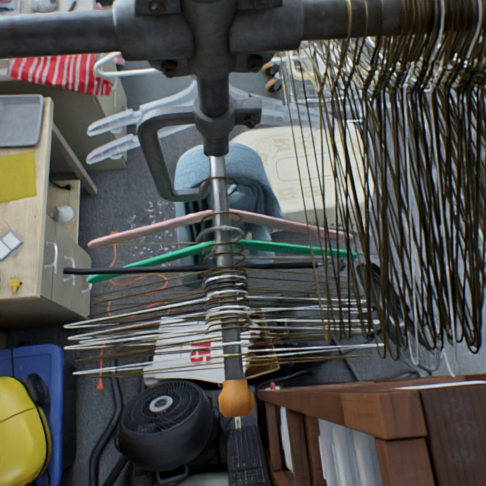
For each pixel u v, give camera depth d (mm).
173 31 279
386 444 335
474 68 361
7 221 1601
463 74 359
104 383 2165
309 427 876
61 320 2148
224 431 1769
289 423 906
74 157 2155
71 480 2018
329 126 510
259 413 2008
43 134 1730
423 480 326
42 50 287
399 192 392
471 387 349
